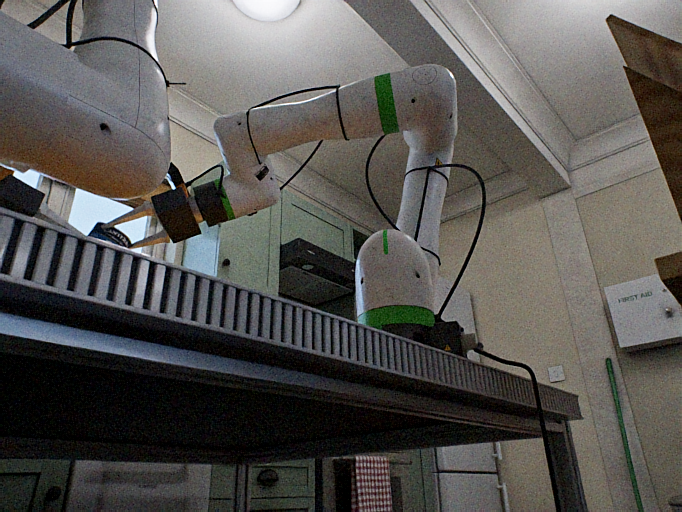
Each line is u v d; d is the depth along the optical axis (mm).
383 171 3442
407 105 1007
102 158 502
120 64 555
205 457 1449
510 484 2930
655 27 2423
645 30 537
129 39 604
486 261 3501
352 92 1028
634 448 2567
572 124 3055
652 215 2865
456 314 3207
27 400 728
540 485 2818
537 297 3174
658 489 2455
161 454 1357
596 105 2908
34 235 304
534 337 3107
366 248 868
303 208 2875
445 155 1158
